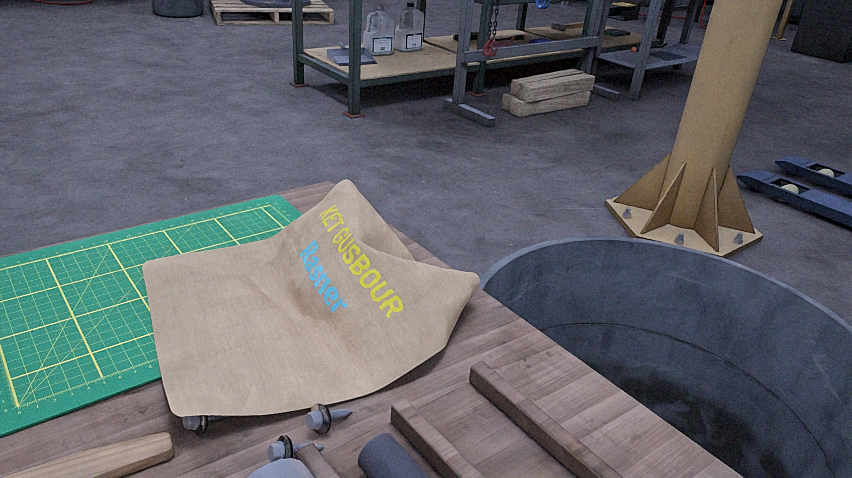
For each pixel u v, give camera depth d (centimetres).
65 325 47.8
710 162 246.5
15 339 46.1
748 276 101.2
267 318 48.5
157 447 37.8
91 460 36.6
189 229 61.5
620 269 109.2
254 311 49.0
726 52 227.7
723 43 227.4
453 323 49.8
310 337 48.7
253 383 42.5
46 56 420.1
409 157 313.0
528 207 273.7
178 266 53.9
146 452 37.4
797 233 270.2
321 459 35.6
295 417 41.8
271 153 305.2
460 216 261.8
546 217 266.6
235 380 42.4
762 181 298.4
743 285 102.1
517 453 39.0
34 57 416.2
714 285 105.1
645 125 383.0
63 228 231.2
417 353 45.7
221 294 50.6
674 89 460.0
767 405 101.7
